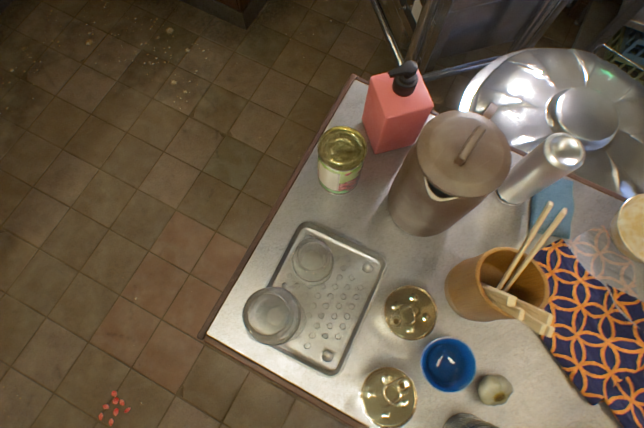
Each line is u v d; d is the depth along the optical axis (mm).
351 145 576
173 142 1704
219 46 1850
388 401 534
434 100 1776
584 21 1741
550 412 570
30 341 1463
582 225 652
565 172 522
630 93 939
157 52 1838
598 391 563
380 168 679
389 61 1834
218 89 1783
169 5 1918
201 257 1560
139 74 1802
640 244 633
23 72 1799
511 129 915
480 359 590
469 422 514
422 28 1103
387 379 542
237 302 611
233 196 1634
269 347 571
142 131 1718
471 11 1242
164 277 1535
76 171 1661
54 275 1534
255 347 592
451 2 1126
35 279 1529
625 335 587
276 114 1748
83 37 1858
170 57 1830
